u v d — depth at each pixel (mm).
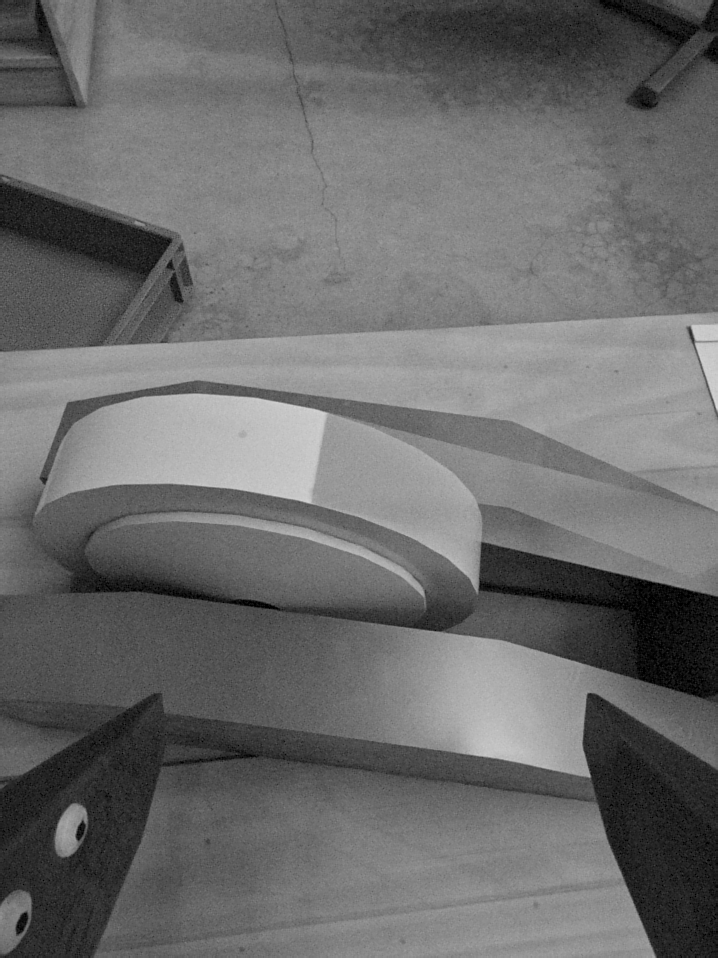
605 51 1593
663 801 93
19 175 1344
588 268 1310
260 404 126
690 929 88
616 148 1456
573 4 1664
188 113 1441
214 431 124
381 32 1585
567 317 1257
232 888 193
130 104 1444
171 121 1428
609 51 1593
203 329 1209
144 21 1562
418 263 1296
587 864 200
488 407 265
